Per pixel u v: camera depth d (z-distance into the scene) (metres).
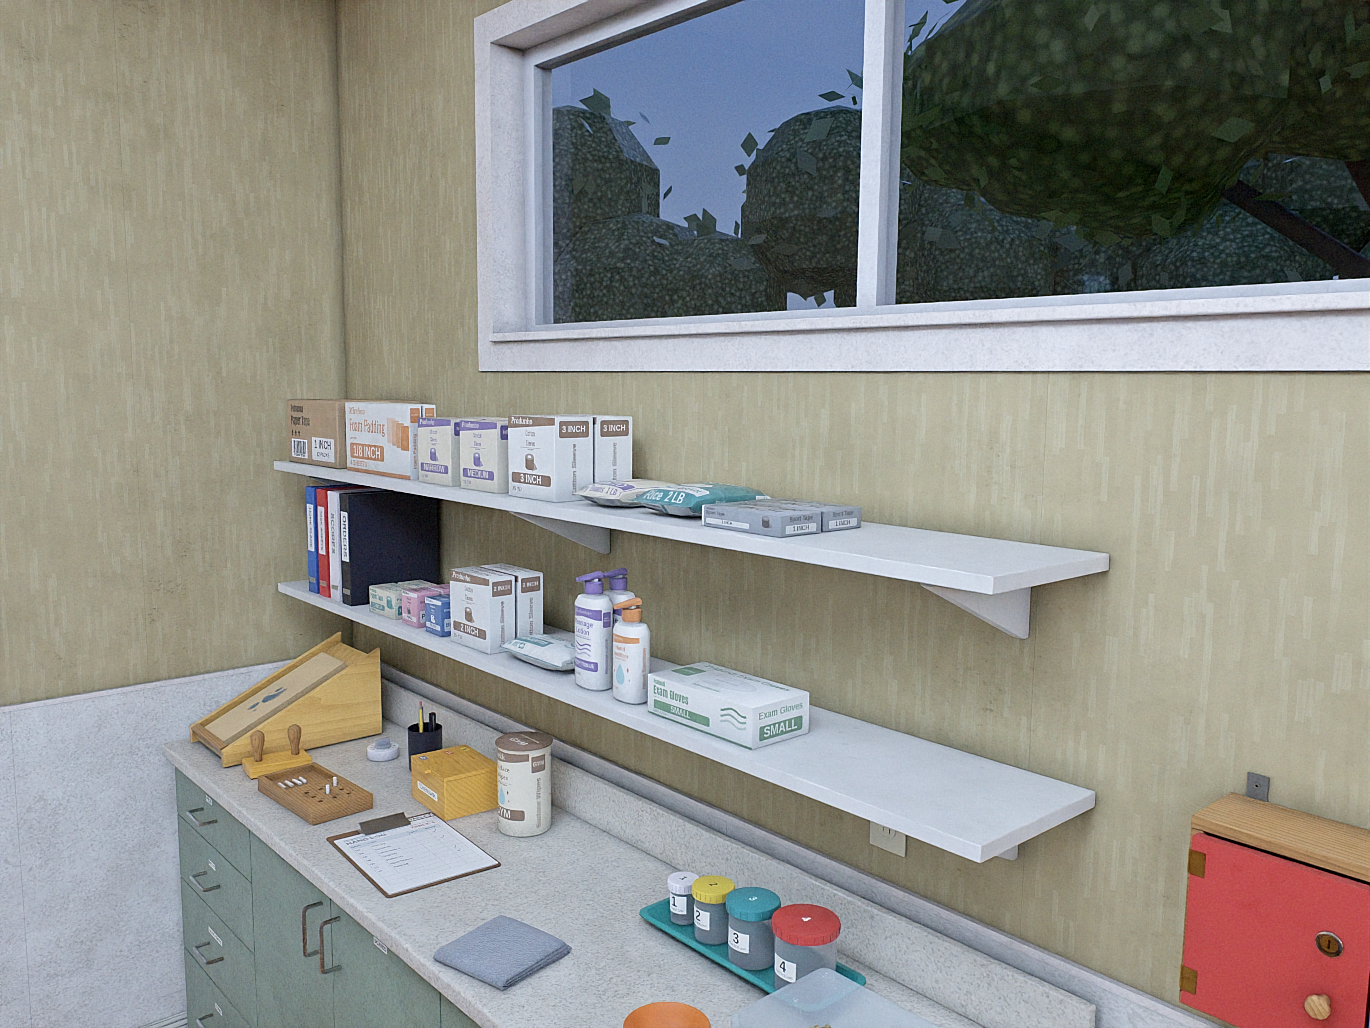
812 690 1.831
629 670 1.813
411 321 2.778
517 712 2.537
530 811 2.200
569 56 2.365
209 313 2.833
